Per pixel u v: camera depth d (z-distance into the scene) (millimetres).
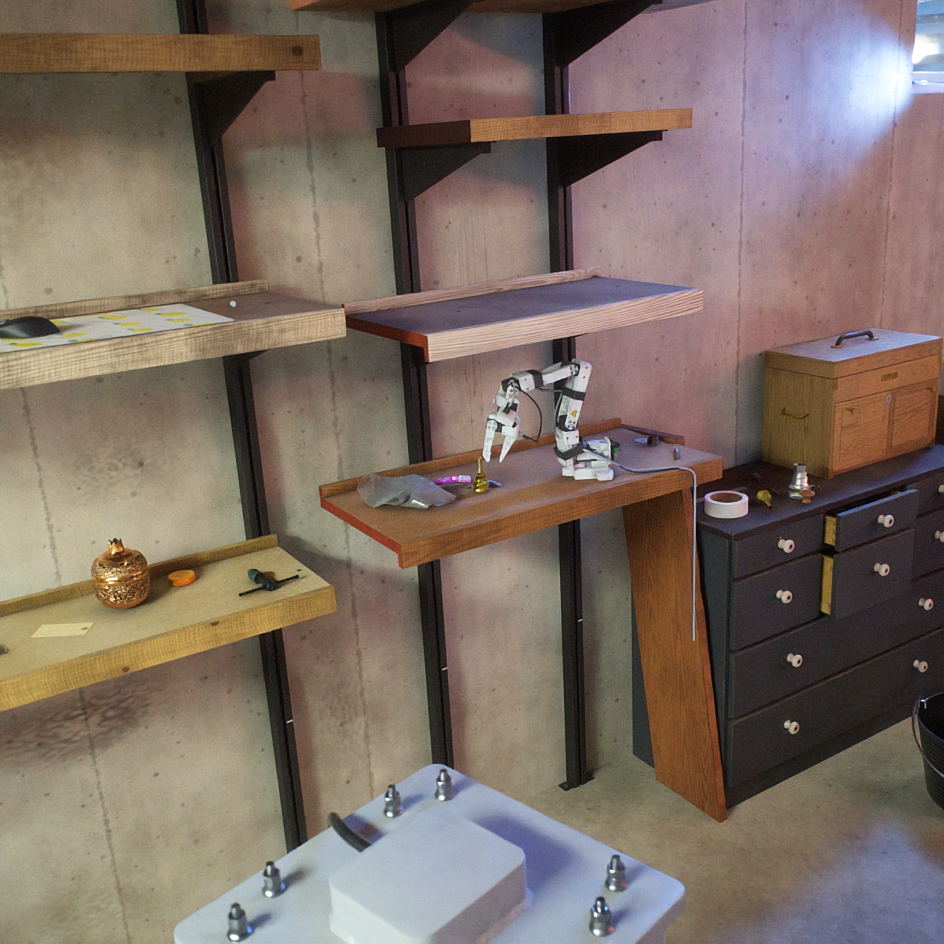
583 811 2748
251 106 1993
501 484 2207
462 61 2210
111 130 1869
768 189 2780
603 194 2490
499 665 2656
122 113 1872
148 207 1934
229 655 2237
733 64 2614
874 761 2892
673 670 2676
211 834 2315
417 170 2099
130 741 2160
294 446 2206
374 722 2485
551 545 2657
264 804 2372
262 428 2157
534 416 2532
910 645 2969
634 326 2638
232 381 2054
